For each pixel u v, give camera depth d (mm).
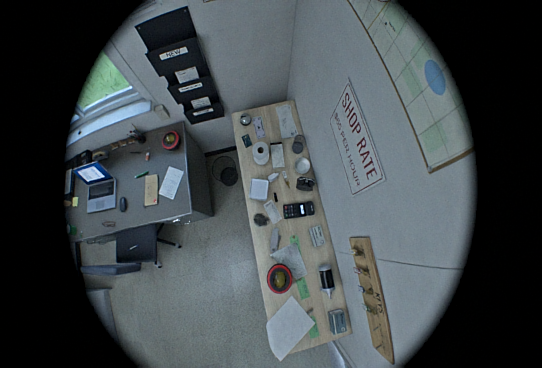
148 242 1594
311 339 1025
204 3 796
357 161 681
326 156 986
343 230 946
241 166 1266
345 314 1055
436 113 322
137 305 1874
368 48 483
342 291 1086
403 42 353
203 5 803
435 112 324
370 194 642
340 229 984
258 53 1154
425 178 392
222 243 2039
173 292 1917
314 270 1115
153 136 1521
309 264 1124
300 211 1165
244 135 1318
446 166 329
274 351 1010
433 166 358
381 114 502
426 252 418
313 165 1243
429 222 398
